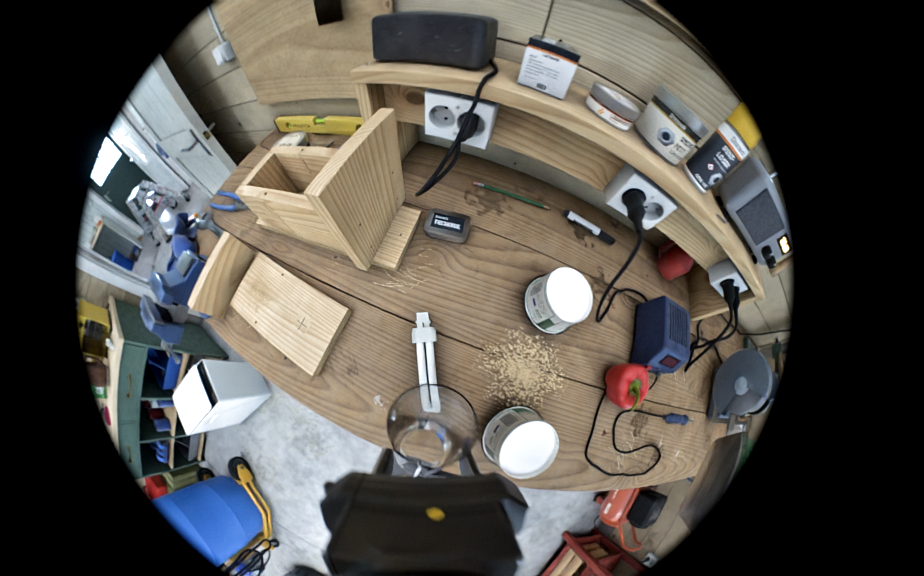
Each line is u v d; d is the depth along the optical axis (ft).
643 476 0.707
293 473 2.838
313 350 0.956
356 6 0.524
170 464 1.379
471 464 0.412
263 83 1.076
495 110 0.722
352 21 0.622
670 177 0.501
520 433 0.703
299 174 1.094
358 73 0.658
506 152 1.376
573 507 2.605
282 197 0.806
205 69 0.799
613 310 1.124
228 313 1.051
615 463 0.786
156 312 0.668
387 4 0.518
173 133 1.163
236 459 2.514
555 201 1.386
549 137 0.801
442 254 1.213
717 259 0.661
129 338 1.141
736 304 0.536
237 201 1.313
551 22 0.461
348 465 3.040
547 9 0.402
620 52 0.417
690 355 0.985
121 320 1.138
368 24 0.645
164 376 1.998
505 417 0.810
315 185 0.554
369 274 1.164
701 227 0.628
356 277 1.156
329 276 1.154
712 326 1.072
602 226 1.339
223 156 1.647
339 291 1.129
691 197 0.486
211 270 0.871
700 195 0.508
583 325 1.092
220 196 1.400
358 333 1.057
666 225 0.799
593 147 0.726
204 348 2.995
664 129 0.445
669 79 0.355
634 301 1.147
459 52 0.556
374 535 0.166
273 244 1.219
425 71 0.616
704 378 0.909
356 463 3.070
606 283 1.187
